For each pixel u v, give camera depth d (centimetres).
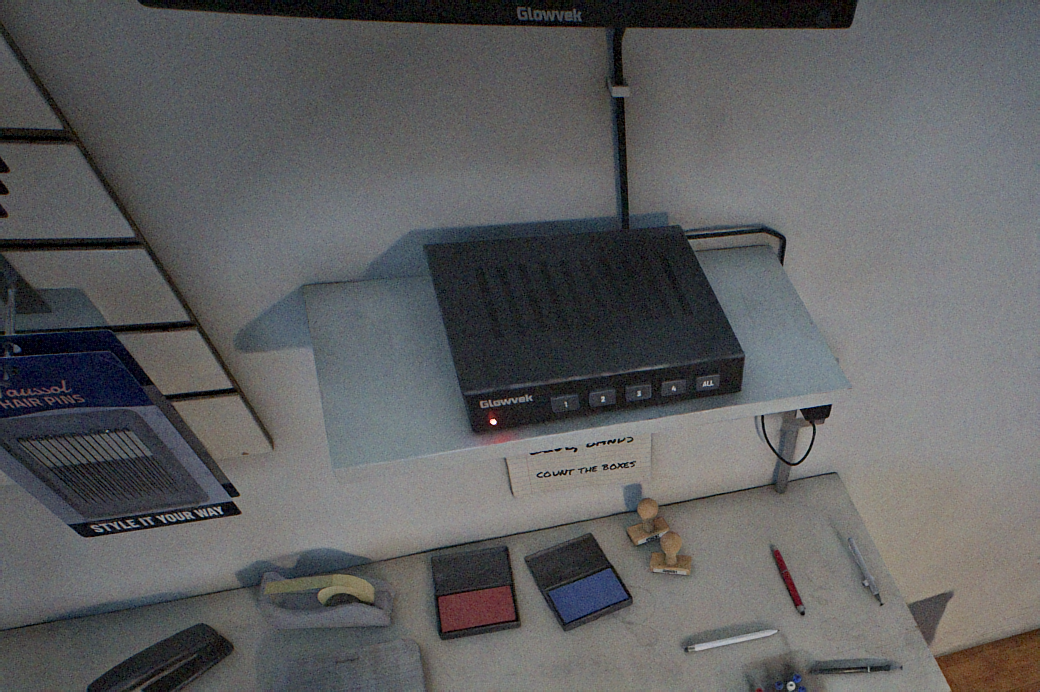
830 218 88.3
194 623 99.6
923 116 82.0
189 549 95.1
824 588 117.8
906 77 77.9
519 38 63.7
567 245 74.6
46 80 57.0
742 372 72.6
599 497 114.3
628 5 54.5
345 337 71.1
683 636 109.9
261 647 99.4
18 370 63.4
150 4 47.0
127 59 57.3
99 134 60.1
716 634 110.9
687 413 73.0
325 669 97.0
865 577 118.4
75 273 65.2
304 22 58.6
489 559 110.8
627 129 72.4
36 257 63.5
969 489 150.9
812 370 78.6
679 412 72.9
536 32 63.8
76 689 93.3
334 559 105.2
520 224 76.2
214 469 77.5
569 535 115.4
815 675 110.1
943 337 111.8
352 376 68.9
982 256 101.4
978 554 176.8
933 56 77.2
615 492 114.7
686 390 72.0
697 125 74.4
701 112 73.5
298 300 74.7
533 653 105.0
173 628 98.8
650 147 74.5
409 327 73.0
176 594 100.4
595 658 106.1
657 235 77.5
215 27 57.3
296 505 95.2
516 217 75.5
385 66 62.2
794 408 77.7
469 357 65.4
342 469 63.9
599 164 74.1
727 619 112.4
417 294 75.3
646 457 108.9
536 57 65.2
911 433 128.7
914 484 142.3
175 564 96.2
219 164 63.9
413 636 103.5
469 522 108.7
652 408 72.6
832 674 110.6
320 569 105.8
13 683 92.6
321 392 67.5
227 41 58.1
